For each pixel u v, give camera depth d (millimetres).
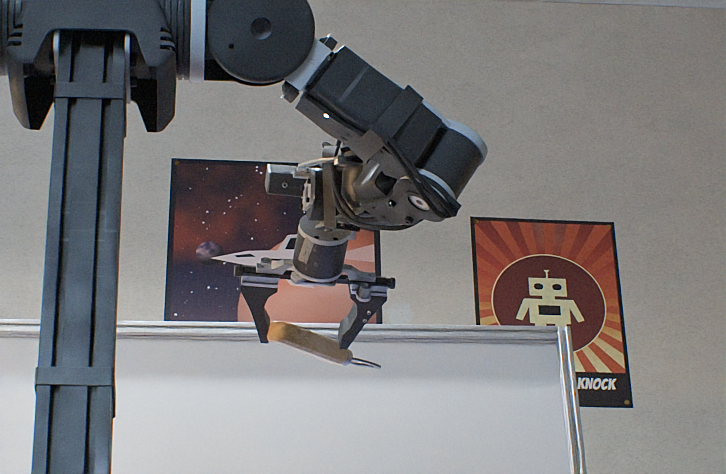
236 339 2480
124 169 3376
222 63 1545
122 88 1503
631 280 3351
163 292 3240
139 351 2457
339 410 2439
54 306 1385
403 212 1640
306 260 1823
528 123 3528
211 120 3457
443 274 3318
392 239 3349
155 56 1496
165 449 2381
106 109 1503
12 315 3184
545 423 2459
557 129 3527
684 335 3297
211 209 3345
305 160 3427
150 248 3287
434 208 1584
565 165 3481
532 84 3582
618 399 3209
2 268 3234
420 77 3564
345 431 2422
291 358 2475
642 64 3639
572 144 3510
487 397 2472
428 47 3608
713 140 3551
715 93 3617
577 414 2449
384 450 2413
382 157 1589
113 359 1388
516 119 3530
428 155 1597
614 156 3505
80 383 1349
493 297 3300
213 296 3244
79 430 1330
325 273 1830
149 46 1501
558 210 3421
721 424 3202
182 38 1538
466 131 1605
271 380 2453
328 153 1757
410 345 2505
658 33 3689
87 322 1381
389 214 1660
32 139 3393
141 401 2416
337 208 1709
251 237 3320
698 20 3719
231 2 1540
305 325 2483
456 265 3332
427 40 3617
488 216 3398
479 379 2486
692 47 3677
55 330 1384
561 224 3403
